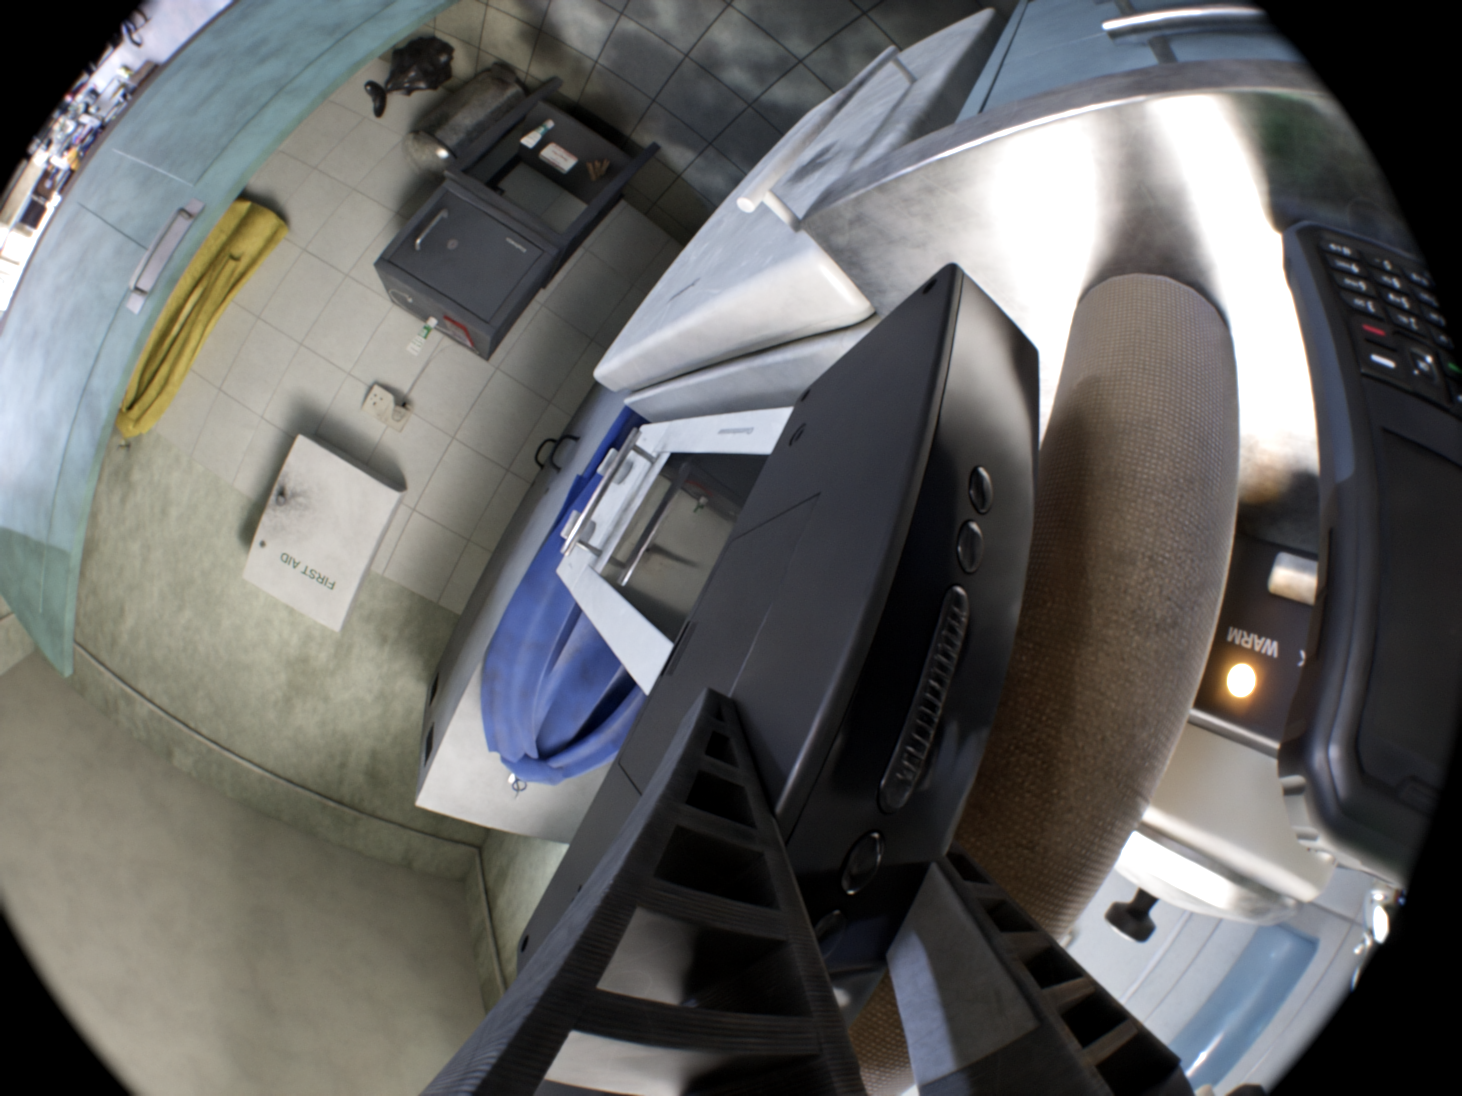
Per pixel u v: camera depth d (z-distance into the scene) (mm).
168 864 559
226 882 716
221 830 867
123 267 293
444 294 904
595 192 1178
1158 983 164
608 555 522
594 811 85
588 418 1156
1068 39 109
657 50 659
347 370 1065
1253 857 58
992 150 76
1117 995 193
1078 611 70
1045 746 64
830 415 92
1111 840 54
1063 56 110
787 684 51
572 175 1125
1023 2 199
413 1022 762
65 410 282
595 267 1337
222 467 915
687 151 987
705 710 53
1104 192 64
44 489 269
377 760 1318
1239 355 65
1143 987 175
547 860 1153
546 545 795
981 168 84
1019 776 65
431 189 1023
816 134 235
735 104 766
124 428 624
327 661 1194
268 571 949
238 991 420
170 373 685
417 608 1318
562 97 891
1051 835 57
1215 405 60
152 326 398
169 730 873
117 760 627
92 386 322
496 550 1349
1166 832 101
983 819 66
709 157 981
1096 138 52
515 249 950
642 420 891
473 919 1326
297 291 916
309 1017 530
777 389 382
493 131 798
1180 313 66
